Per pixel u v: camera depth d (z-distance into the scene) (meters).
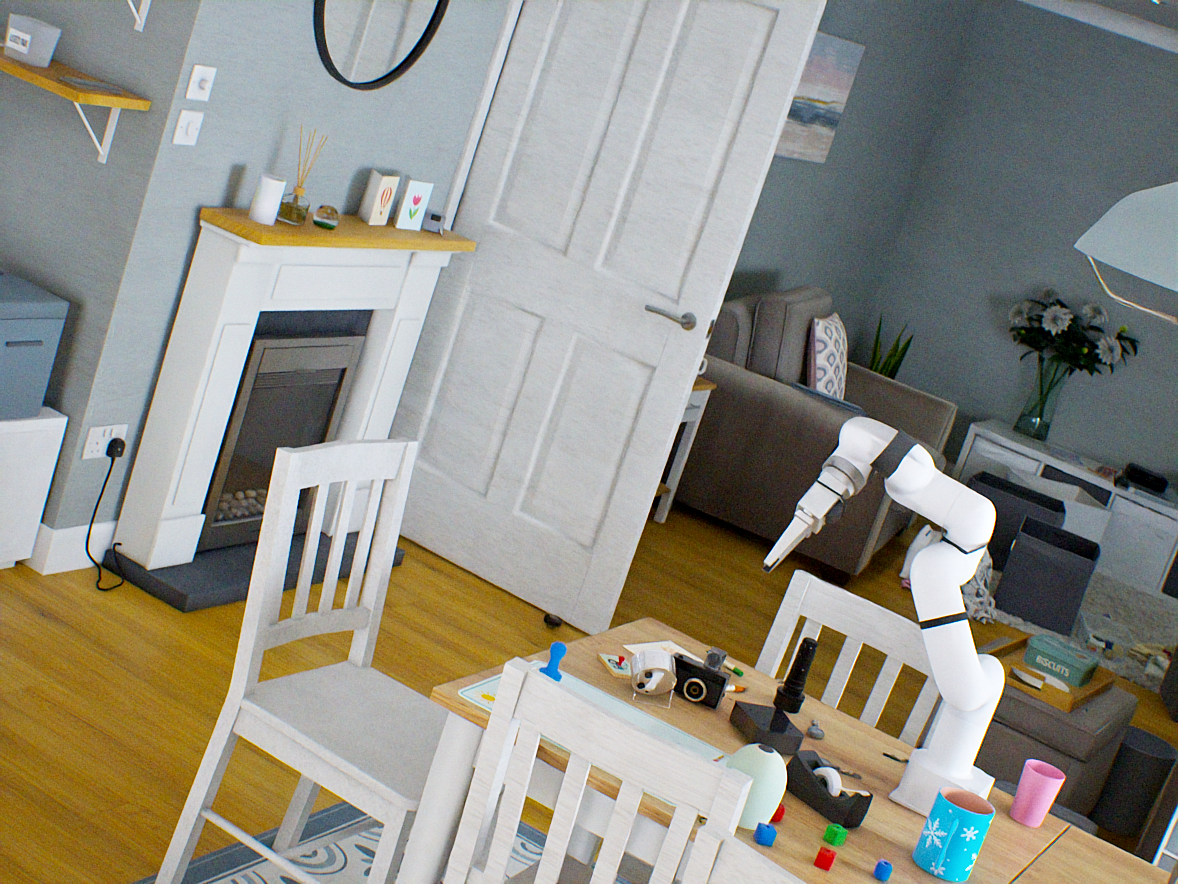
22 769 4.122
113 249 4.991
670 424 5.899
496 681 3.360
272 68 5.170
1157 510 8.998
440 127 5.970
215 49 4.945
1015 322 9.423
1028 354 9.647
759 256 8.491
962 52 9.703
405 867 3.343
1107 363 9.219
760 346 7.739
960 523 3.377
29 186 5.108
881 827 3.295
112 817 4.058
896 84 9.098
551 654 3.429
